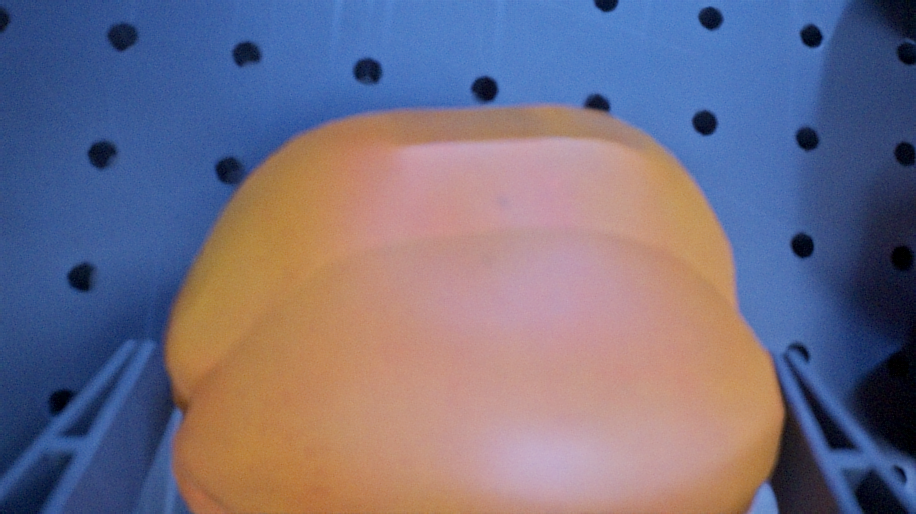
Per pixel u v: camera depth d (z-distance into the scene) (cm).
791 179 17.2
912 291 17.3
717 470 8.8
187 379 9.4
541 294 8.7
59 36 15.3
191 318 9.3
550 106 10.4
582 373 8.4
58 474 9.5
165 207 15.2
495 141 9.5
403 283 8.6
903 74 17.9
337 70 16.0
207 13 15.8
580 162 9.6
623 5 17.1
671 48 17.1
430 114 10.0
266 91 15.8
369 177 9.1
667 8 17.2
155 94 15.4
